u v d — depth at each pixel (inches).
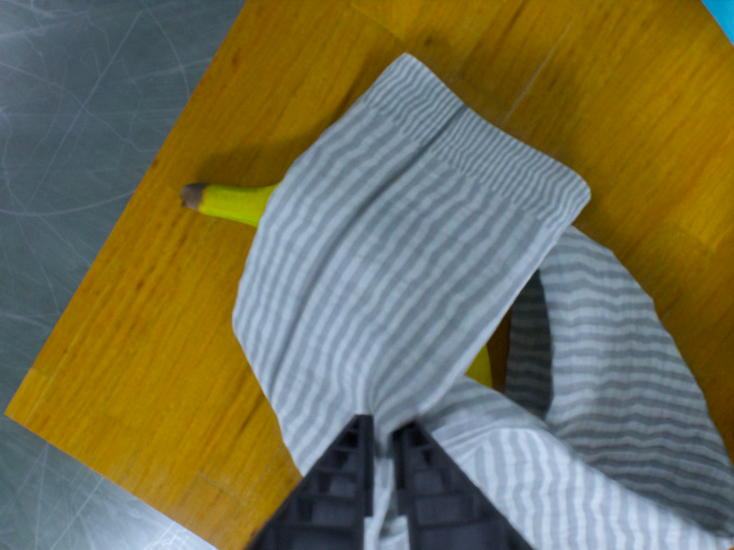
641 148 6.77
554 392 6.00
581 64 6.67
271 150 6.99
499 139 6.53
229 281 7.24
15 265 7.39
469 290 5.52
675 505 7.10
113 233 7.23
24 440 7.72
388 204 5.95
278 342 6.20
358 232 5.83
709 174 6.77
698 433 7.01
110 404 7.55
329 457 4.91
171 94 6.99
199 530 7.73
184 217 7.16
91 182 7.19
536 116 6.78
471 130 6.57
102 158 7.14
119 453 7.63
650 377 6.83
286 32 6.79
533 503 6.21
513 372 7.06
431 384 5.18
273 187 6.55
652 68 6.64
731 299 6.96
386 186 6.06
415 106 6.49
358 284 5.77
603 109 6.73
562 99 6.74
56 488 7.79
